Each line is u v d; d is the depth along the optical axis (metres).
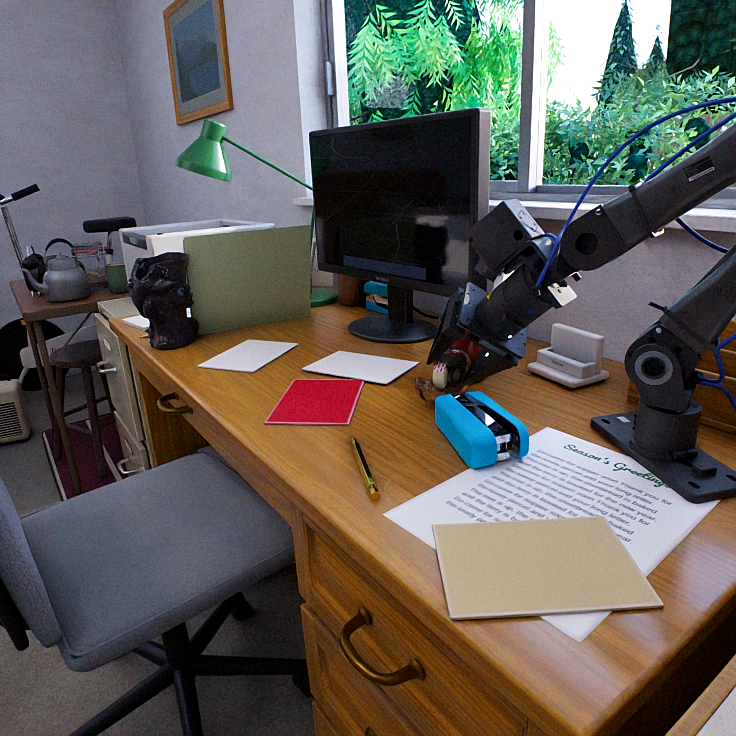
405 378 0.889
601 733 0.328
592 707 0.335
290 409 0.783
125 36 2.817
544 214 0.958
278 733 1.101
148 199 3.115
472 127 0.837
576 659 0.370
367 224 1.100
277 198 1.828
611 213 0.554
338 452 0.665
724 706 0.318
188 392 0.876
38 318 1.698
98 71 2.921
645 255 0.861
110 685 1.218
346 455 0.657
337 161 1.129
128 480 1.173
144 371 1.265
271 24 1.610
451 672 0.471
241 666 1.146
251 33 1.720
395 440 0.689
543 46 1.051
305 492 0.586
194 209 2.516
